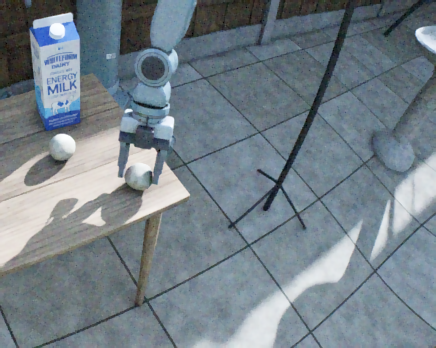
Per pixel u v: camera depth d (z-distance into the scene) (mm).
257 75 2142
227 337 1171
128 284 1329
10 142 919
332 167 1671
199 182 1630
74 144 869
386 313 1142
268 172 1660
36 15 1627
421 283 1215
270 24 2262
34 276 1349
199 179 1640
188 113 1914
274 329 1170
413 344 1067
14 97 1027
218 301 1269
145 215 788
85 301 1287
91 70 1518
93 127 952
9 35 1629
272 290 1279
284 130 1840
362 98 2046
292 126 1861
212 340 1169
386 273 1256
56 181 846
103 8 1316
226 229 1471
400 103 2033
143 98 712
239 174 1656
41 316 1246
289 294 1259
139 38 1957
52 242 745
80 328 1219
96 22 1364
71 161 881
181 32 646
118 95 1583
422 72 2310
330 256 1349
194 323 1218
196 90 2035
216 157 1722
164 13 642
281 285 1289
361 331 1106
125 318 1242
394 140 1636
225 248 1414
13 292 1304
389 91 2117
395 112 1968
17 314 1248
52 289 1316
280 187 1414
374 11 2844
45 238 750
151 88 701
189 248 1421
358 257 1327
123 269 1369
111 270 1367
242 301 1261
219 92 2028
